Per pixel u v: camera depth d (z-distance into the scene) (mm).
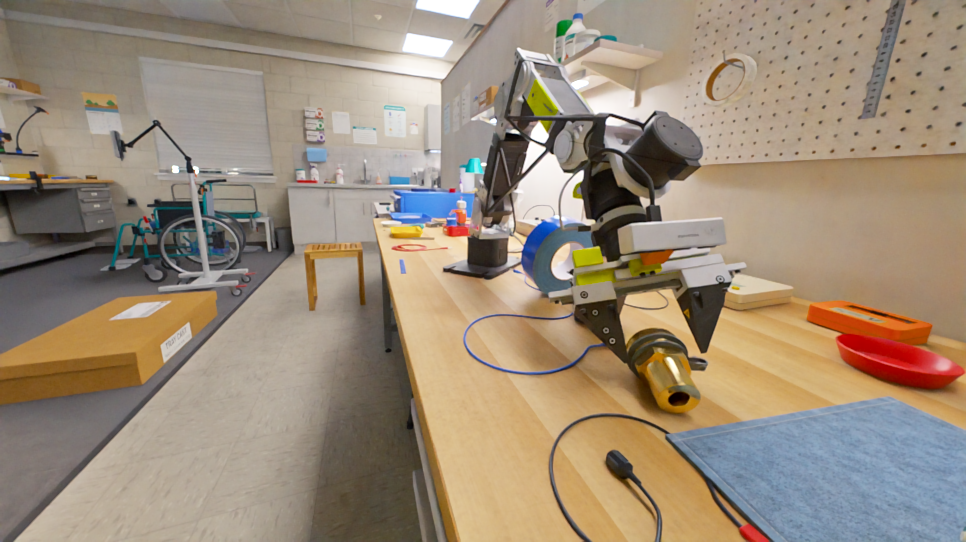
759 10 661
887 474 237
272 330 2108
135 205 3953
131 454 1148
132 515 944
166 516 944
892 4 471
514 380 344
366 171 4744
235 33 3936
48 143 3597
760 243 701
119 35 3610
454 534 195
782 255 664
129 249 4023
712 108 758
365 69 4477
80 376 1441
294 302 2593
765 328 493
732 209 750
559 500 212
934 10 462
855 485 227
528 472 235
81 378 1443
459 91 2726
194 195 2581
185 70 3879
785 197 655
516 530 195
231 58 3972
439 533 281
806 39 594
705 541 192
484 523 199
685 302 345
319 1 3288
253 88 4130
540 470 237
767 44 651
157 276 2957
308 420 1334
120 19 3584
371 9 3413
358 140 4627
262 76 4126
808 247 625
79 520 926
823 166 599
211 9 3530
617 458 235
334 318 2317
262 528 919
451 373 354
